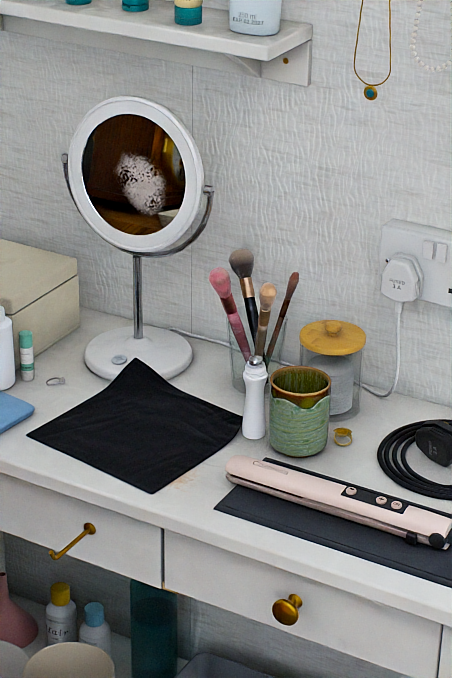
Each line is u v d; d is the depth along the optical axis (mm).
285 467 1725
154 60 1891
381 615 1574
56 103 1997
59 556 1692
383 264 1803
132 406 1849
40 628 2317
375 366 1910
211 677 2202
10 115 2045
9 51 2001
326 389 1711
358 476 1717
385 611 1569
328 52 1763
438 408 1860
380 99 1754
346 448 1771
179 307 2032
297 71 1781
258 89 1831
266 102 1833
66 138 2012
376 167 1793
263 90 1828
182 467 1724
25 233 2118
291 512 1642
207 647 2272
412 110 1739
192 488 1688
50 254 2004
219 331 2014
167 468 1722
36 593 2420
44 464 1728
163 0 1843
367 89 1720
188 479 1705
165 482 1695
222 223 1940
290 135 1835
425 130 1741
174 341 1969
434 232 1770
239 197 1910
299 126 1823
